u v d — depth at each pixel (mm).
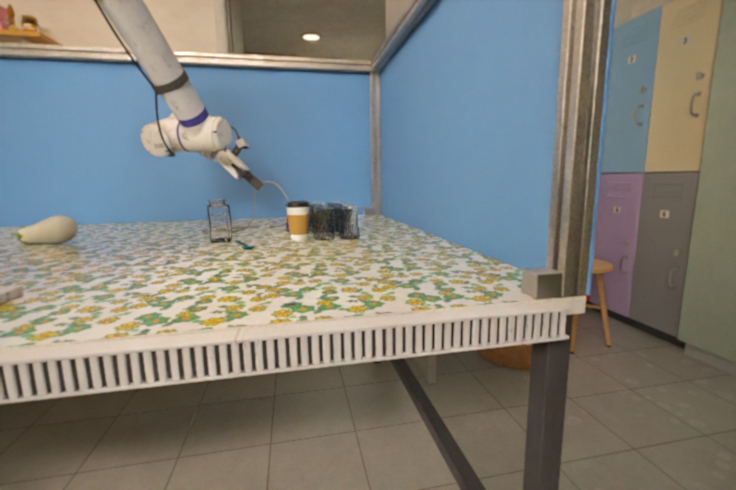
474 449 1259
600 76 477
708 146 1699
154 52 902
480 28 780
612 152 2289
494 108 742
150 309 497
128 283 626
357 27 4212
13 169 1453
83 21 1974
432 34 1035
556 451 577
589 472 1154
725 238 1650
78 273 700
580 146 487
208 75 1538
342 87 1653
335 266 727
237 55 1512
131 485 1130
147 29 869
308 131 1654
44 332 425
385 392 1602
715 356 1768
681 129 1880
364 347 442
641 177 2108
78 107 1463
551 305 499
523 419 1411
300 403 1532
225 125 1128
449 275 648
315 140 1667
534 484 591
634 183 2152
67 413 1488
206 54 1488
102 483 1139
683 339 1852
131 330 427
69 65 1435
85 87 1457
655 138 2016
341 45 4771
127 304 518
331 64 1599
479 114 801
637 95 2107
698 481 1115
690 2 1809
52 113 1449
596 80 477
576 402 1512
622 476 1137
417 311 479
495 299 517
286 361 424
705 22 1749
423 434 1336
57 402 1564
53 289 597
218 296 548
